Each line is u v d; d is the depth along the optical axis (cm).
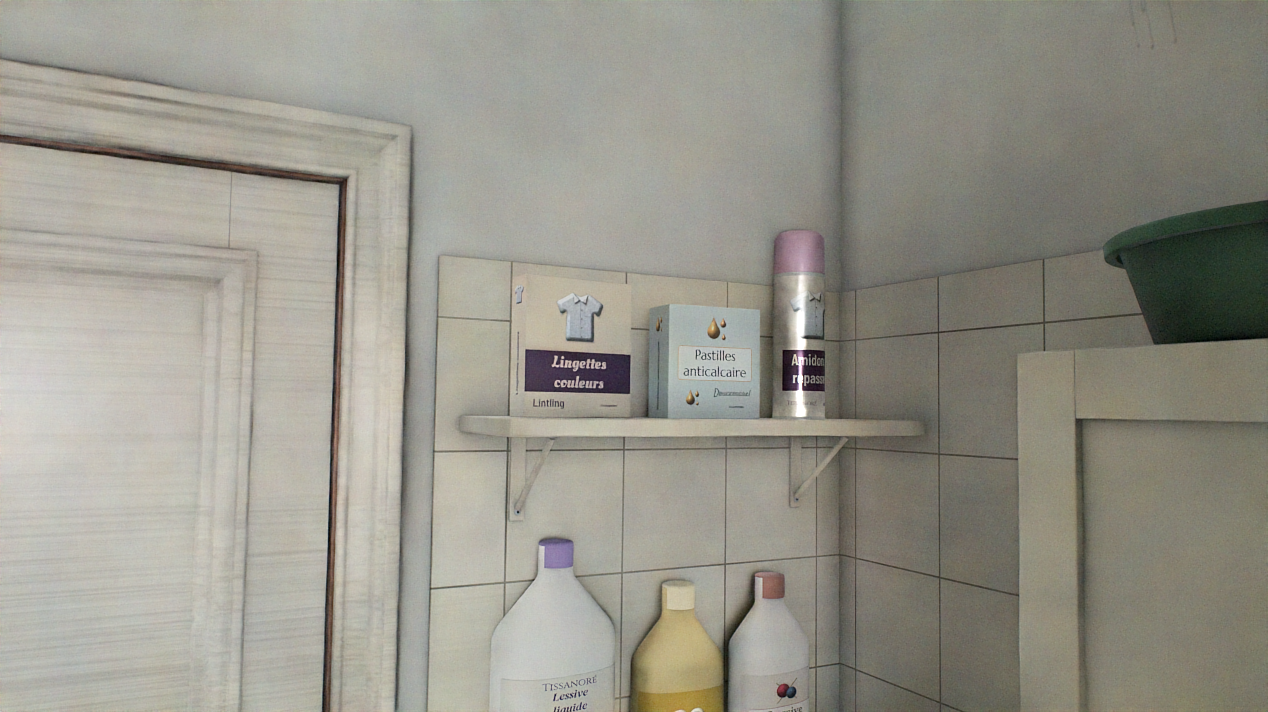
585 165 108.2
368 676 91.8
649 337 104.2
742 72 119.9
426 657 96.7
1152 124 86.4
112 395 84.7
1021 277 98.3
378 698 91.6
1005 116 102.0
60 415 82.6
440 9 100.5
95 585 83.4
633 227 111.0
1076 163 93.6
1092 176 91.9
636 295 109.9
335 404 93.5
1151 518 59.6
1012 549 98.0
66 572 82.3
